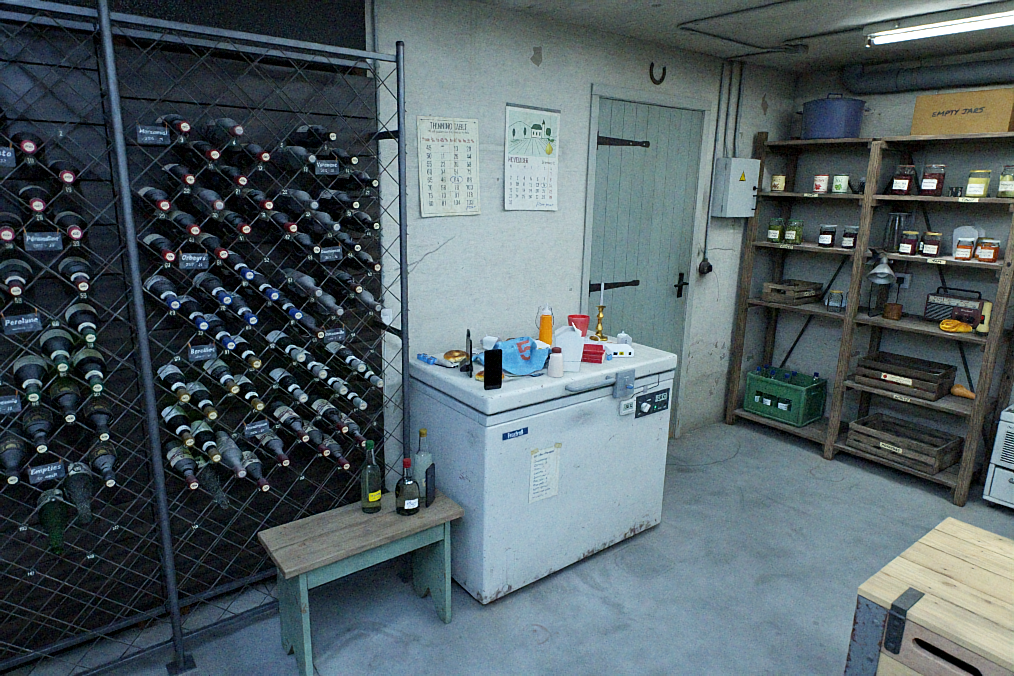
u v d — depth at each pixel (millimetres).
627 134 3273
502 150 2820
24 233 1624
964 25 2550
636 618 2378
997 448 3191
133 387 2067
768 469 3658
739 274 4159
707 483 3468
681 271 3779
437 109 2584
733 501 3277
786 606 2467
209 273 2092
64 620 2084
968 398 3427
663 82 3356
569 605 2442
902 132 3669
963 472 3246
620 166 3292
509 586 2434
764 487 3438
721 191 3752
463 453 2346
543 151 2956
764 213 4193
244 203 1995
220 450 2130
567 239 3167
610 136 3202
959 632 1513
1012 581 1716
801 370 4336
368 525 2129
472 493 2331
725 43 3246
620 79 3164
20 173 1784
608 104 3150
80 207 1883
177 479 2024
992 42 3110
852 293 3567
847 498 3339
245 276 1922
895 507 3257
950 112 3145
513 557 2415
